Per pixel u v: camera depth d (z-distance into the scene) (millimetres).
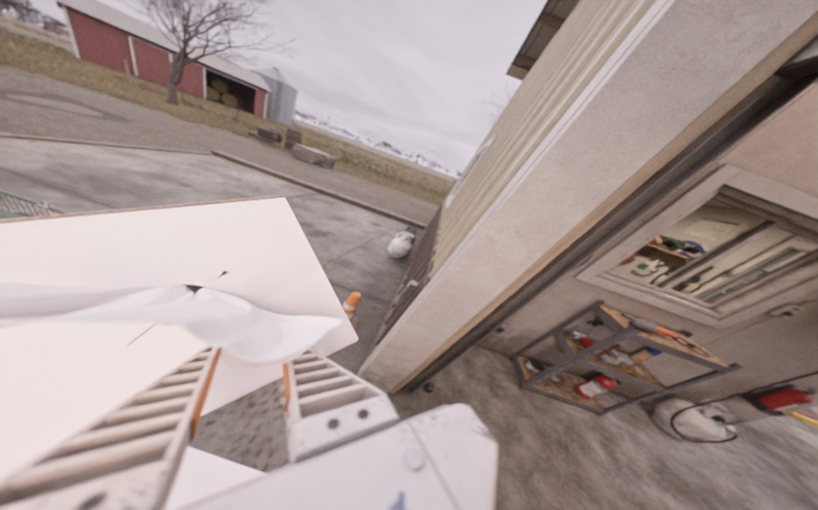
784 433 2302
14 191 1789
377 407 91
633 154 506
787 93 461
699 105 446
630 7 663
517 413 1466
